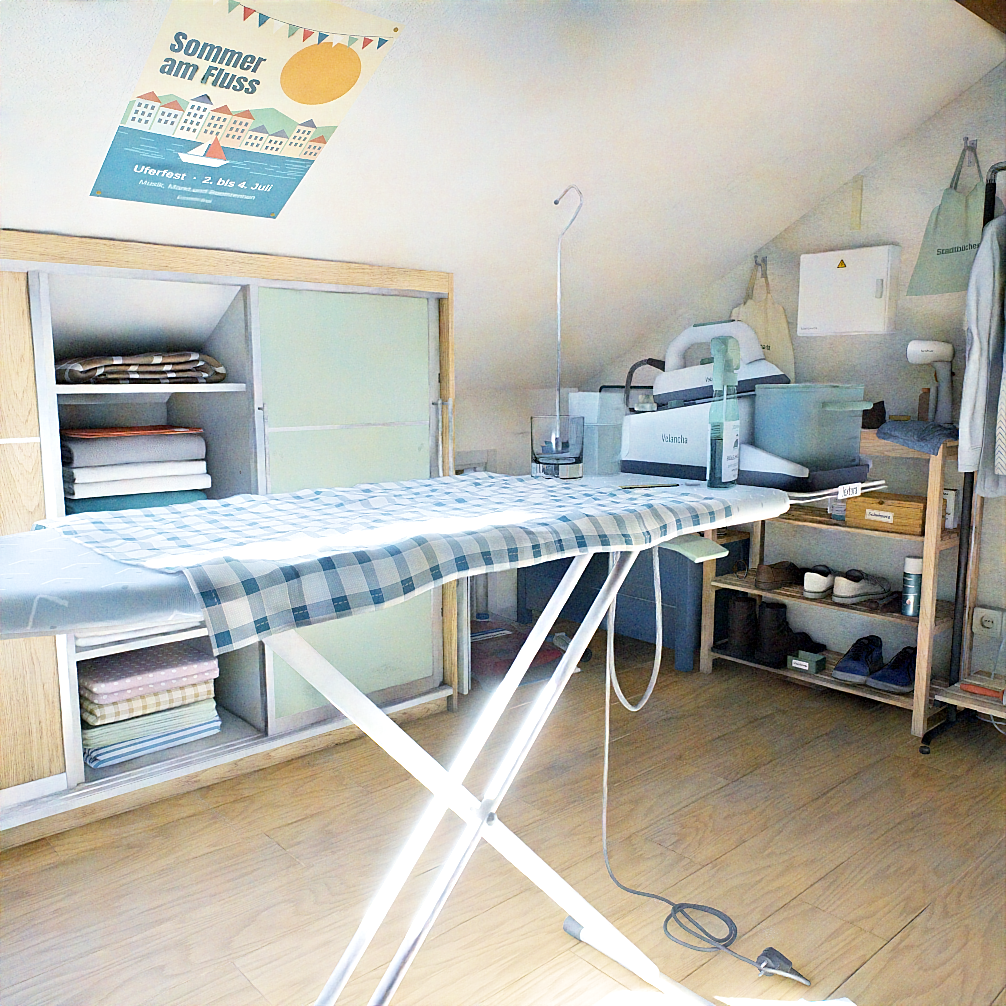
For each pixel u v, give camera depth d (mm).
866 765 2426
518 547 907
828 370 3073
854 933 1698
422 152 2081
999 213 2597
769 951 1588
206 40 1584
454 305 2838
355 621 2547
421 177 2167
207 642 2667
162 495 2244
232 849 2000
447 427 2683
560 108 2102
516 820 2129
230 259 2168
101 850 1997
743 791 2275
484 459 3615
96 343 2302
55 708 2057
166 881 1874
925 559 2552
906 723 2717
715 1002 1512
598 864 1937
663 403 1632
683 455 1494
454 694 2801
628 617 3362
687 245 3001
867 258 2849
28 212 1834
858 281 2878
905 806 2196
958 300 2738
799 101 2418
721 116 2358
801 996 1526
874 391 2960
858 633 3086
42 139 1672
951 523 2697
